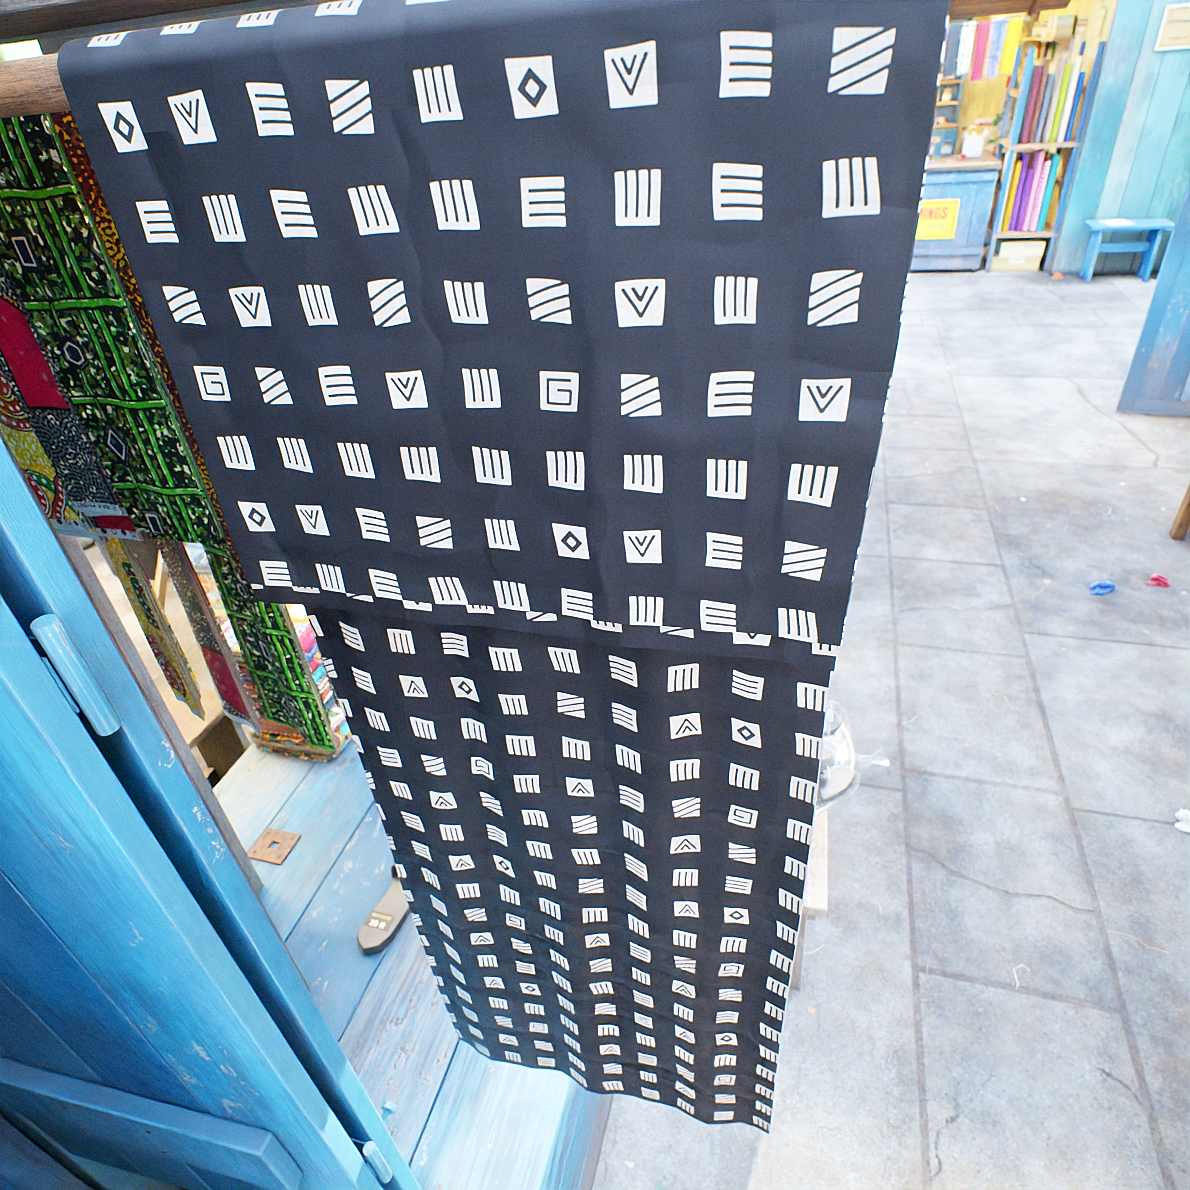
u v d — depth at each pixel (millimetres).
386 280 365
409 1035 1171
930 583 2898
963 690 2414
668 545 400
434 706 581
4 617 384
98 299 677
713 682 495
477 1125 1063
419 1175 1019
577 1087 1198
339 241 361
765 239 310
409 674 568
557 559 426
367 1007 1212
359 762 1656
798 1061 1569
